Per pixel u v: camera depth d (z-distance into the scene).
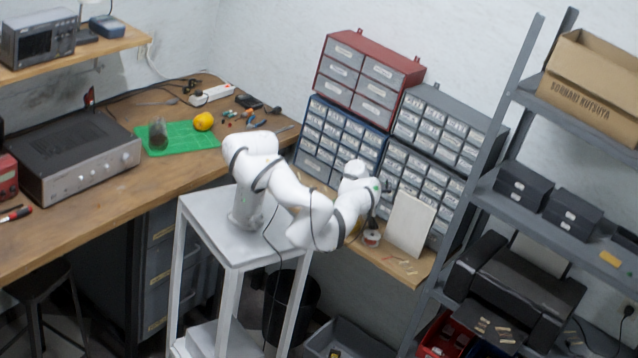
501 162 2.333
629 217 2.241
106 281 2.386
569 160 2.261
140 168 2.115
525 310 2.183
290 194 1.817
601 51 1.989
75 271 2.492
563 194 2.115
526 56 1.820
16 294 1.817
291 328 2.349
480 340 2.538
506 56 2.208
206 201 2.103
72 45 1.803
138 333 2.415
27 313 1.846
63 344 2.485
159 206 2.127
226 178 2.415
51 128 1.929
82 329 2.176
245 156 1.827
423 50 2.339
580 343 2.349
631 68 1.970
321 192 2.550
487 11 2.169
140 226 2.109
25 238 1.669
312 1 2.459
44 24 1.653
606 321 2.445
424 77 2.382
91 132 1.990
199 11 2.588
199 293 2.668
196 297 2.662
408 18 2.311
